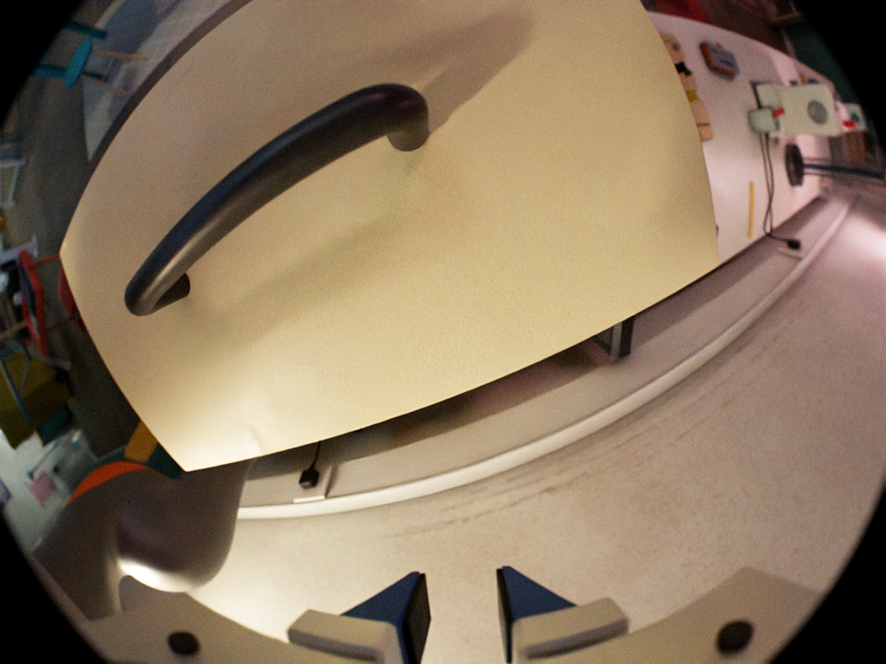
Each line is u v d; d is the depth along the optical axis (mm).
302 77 81
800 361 204
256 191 63
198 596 249
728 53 228
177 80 68
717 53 246
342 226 108
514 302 124
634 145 97
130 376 130
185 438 152
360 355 130
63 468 1156
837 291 184
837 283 190
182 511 196
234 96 79
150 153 81
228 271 110
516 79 87
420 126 73
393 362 132
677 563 153
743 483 169
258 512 447
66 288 560
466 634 187
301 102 86
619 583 174
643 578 163
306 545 373
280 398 138
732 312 356
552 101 90
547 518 297
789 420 168
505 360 134
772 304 323
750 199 398
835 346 147
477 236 112
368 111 57
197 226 63
